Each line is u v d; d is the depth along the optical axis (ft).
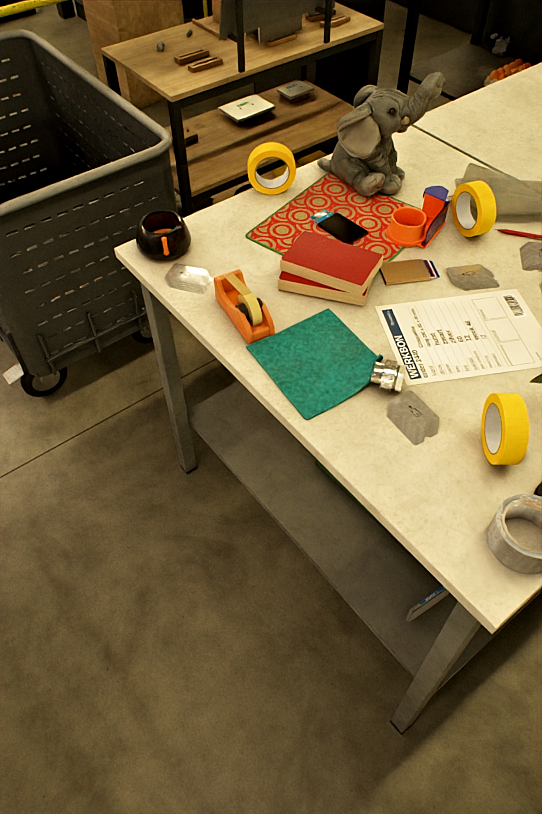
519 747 4.964
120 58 6.853
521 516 3.098
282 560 5.970
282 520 5.318
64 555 6.014
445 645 3.519
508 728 5.050
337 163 4.822
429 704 5.165
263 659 5.398
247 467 5.656
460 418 3.506
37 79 7.785
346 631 5.544
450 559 2.976
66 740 5.012
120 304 6.607
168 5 10.779
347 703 5.173
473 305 4.086
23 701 5.196
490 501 3.172
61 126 8.001
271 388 3.651
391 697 5.201
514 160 5.195
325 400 3.575
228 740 5.006
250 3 6.351
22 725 5.082
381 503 3.168
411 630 4.729
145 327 7.573
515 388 3.642
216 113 8.366
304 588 5.795
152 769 4.881
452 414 3.524
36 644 5.488
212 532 6.159
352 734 5.028
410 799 4.747
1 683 5.286
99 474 6.588
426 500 3.178
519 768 4.872
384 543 5.179
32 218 5.382
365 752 4.947
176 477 6.560
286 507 5.396
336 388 3.631
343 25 7.389
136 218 6.054
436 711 5.132
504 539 2.857
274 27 6.924
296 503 5.420
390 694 5.215
